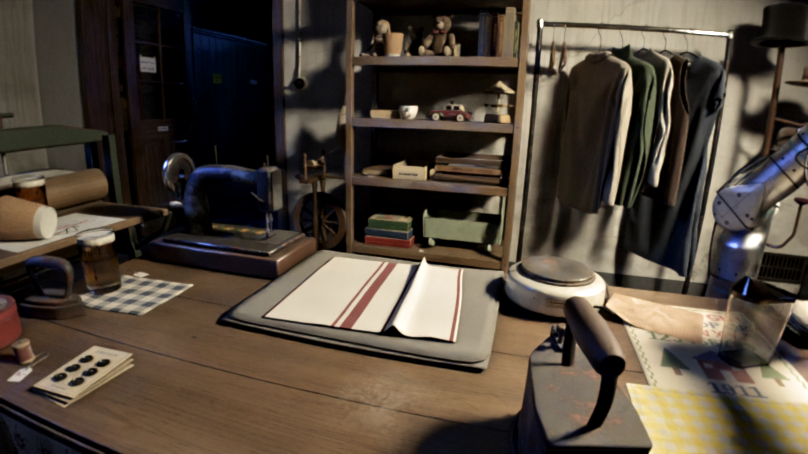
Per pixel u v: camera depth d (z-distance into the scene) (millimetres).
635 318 823
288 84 2592
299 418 534
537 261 905
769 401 559
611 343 341
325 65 2499
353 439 502
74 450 473
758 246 1068
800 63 1836
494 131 1938
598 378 427
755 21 1849
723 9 1878
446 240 2413
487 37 1971
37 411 496
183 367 624
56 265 720
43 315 726
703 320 818
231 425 513
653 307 873
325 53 2479
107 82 3188
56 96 3143
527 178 2132
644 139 1752
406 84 2406
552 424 361
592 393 403
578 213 2346
